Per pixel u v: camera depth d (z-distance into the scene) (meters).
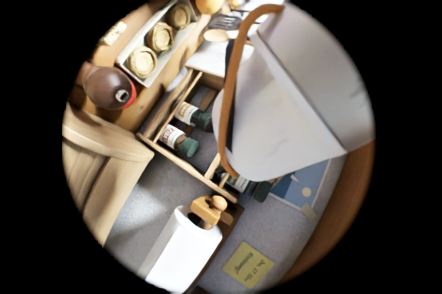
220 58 0.394
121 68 0.262
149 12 0.242
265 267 0.231
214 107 0.092
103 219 0.184
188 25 0.311
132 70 0.264
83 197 0.151
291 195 0.259
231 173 0.090
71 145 0.127
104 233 0.203
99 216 0.173
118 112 0.303
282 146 0.059
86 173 0.148
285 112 0.052
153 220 0.305
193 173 0.246
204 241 0.158
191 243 0.155
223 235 0.254
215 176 0.276
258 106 0.061
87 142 0.131
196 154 0.327
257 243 0.249
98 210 0.168
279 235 0.245
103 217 0.183
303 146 0.054
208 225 0.185
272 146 0.062
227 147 0.079
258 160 0.069
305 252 0.209
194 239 0.156
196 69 0.314
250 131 0.066
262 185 0.231
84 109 0.234
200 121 0.290
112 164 0.164
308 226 0.238
